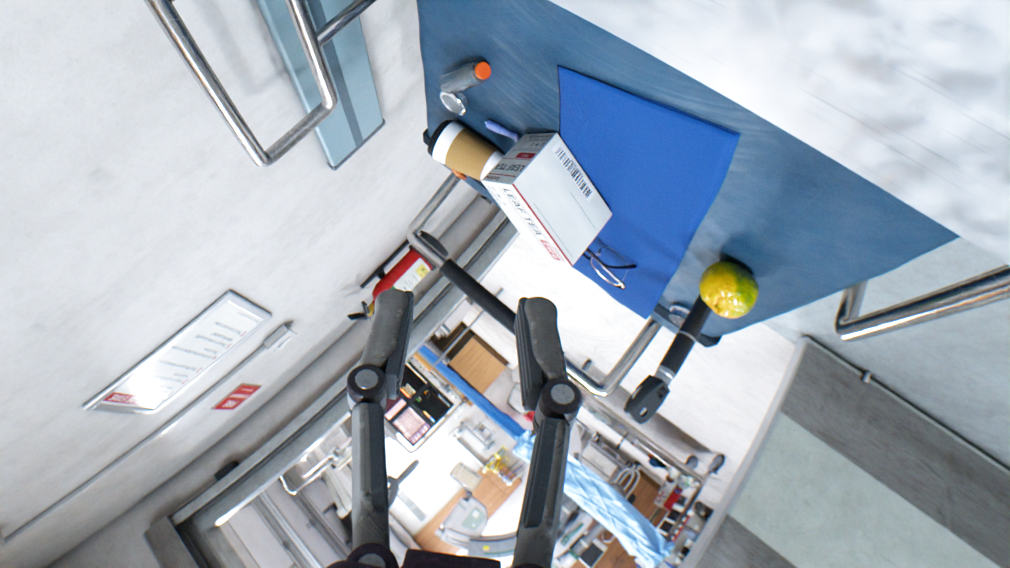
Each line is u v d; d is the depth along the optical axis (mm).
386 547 69
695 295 433
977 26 121
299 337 1389
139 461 1108
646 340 555
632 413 332
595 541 3526
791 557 683
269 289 1060
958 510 548
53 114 497
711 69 271
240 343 1084
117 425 911
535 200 461
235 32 634
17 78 451
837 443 839
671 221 403
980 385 596
